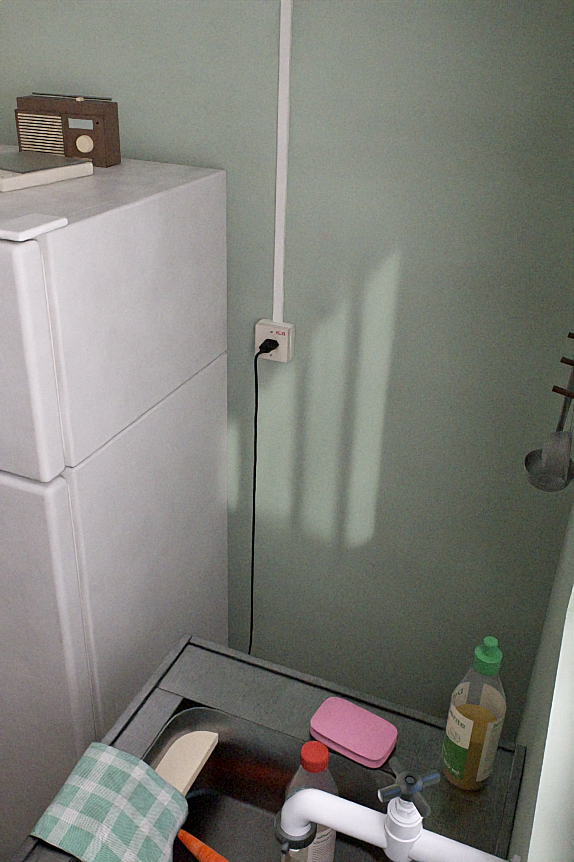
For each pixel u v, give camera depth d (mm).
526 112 1332
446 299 1522
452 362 1571
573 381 1279
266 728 1083
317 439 1772
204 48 1498
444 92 1368
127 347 1310
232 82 1505
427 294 1532
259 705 1117
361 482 1775
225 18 1459
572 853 593
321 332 1655
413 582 1837
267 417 1800
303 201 1550
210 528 1792
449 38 1330
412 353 1596
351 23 1379
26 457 1176
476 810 982
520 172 1375
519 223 1411
